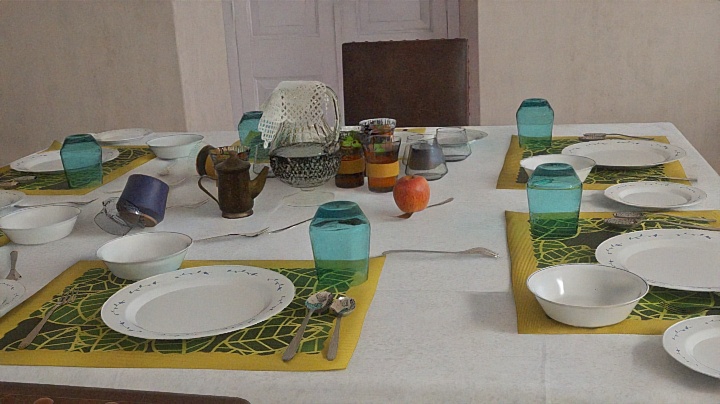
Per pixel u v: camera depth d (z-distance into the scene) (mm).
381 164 1719
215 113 3658
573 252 1325
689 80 3082
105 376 1012
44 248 1505
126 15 3405
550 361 979
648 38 3067
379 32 3553
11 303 1206
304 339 1068
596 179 1744
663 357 973
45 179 2025
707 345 985
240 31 3656
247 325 1071
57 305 1208
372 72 2659
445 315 1122
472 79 3326
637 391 902
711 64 3053
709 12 3006
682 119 3124
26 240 1505
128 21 3411
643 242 1312
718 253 1270
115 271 1298
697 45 3044
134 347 1073
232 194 1603
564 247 1350
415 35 3524
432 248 1388
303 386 964
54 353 1069
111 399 489
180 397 485
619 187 1625
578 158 1766
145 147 2340
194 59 3502
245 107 3747
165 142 2260
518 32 3145
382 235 1469
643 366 954
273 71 3679
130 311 1164
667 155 1867
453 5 3462
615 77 3126
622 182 1710
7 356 1068
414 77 2630
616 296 1117
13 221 1581
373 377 965
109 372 1016
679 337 988
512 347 1019
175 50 3408
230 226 1572
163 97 3474
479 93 3236
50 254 1469
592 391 908
